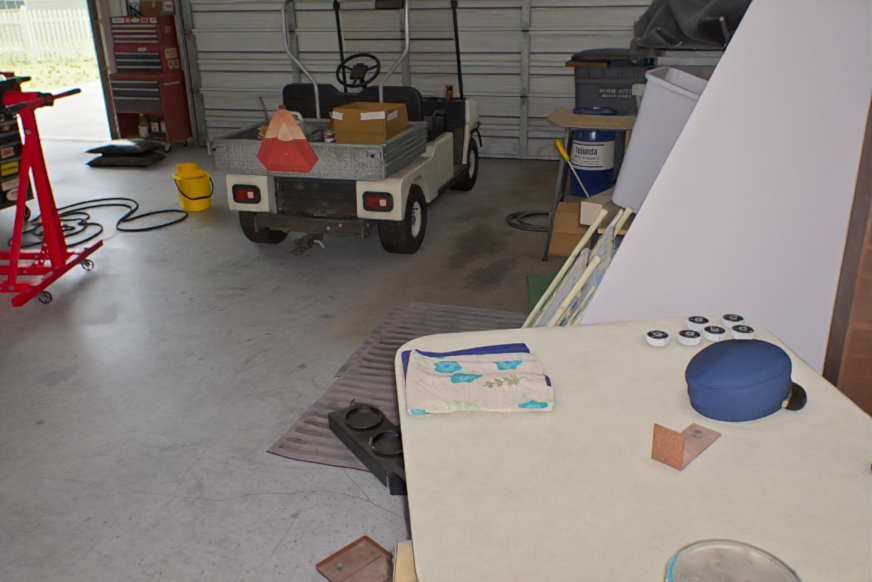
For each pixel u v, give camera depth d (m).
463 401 1.586
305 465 2.844
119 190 6.858
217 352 3.747
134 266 4.946
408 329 3.927
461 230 5.546
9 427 3.132
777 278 2.177
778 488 1.336
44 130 9.957
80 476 2.805
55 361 3.688
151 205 6.355
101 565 2.367
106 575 2.326
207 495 2.686
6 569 2.358
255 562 2.367
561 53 7.337
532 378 1.649
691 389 1.557
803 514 1.271
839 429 1.502
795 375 1.707
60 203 6.469
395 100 5.182
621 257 2.285
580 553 1.199
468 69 7.624
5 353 3.780
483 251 5.099
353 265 4.888
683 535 1.231
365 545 2.424
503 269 4.769
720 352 1.568
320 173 4.562
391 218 4.711
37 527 2.541
